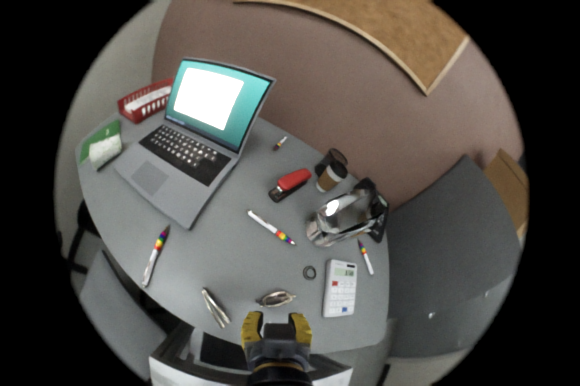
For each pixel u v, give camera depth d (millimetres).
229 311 167
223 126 299
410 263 431
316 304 239
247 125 298
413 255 439
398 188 600
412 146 430
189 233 210
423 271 344
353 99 405
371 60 270
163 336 136
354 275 303
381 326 244
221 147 329
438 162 406
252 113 282
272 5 159
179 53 303
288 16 203
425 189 525
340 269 296
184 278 162
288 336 59
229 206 282
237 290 197
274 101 495
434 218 412
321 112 482
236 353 315
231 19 203
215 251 219
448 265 241
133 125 220
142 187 177
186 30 192
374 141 492
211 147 323
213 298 168
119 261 91
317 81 396
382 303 300
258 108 276
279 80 423
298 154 513
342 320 231
